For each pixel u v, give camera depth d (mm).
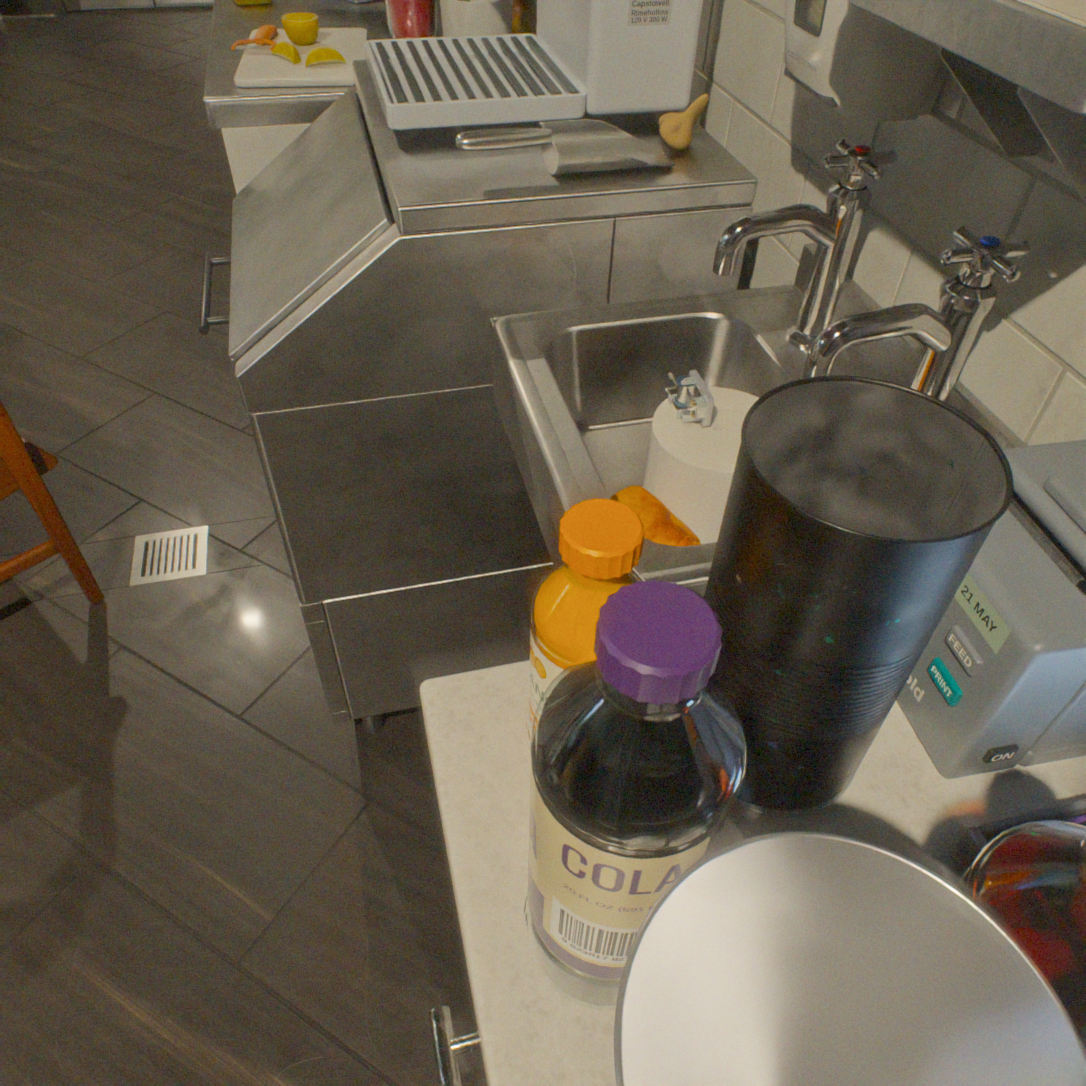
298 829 1354
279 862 1315
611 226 889
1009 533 409
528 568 1235
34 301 2515
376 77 982
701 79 1107
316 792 1401
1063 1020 207
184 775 1418
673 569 614
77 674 1559
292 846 1334
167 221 2924
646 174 894
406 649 1293
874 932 239
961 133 676
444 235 851
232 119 1203
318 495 1042
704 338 897
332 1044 1138
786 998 246
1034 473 424
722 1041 237
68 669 1566
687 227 913
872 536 287
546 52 1071
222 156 3355
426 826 1364
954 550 295
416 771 1434
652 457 788
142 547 1797
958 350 640
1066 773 449
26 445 1432
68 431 2074
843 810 430
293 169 1118
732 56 1017
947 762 431
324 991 1185
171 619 1658
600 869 264
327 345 903
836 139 840
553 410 751
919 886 233
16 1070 1108
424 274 875
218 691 1540
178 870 1302
